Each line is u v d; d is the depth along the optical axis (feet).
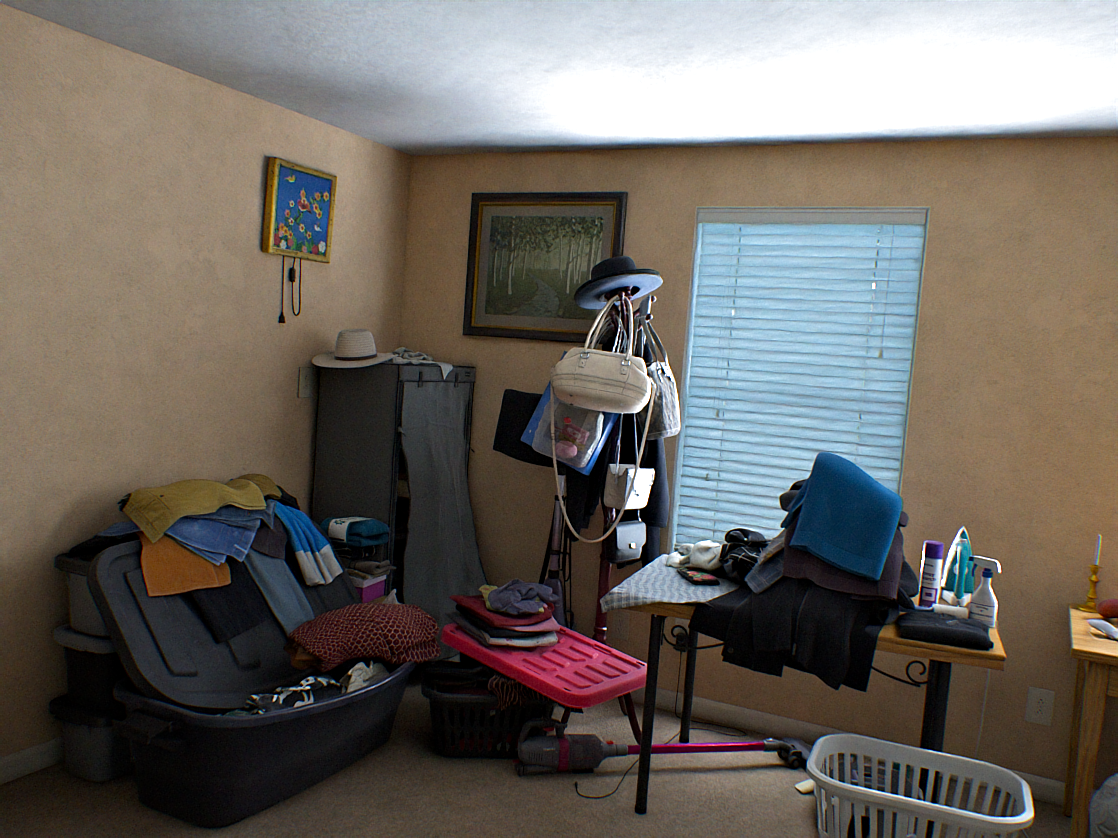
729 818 10.947
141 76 11.171
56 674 10.986
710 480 13.938
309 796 10.722
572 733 13.065
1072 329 11.731
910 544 12.652
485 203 15.178
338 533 13.182
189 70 11.643
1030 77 9.552
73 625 10.682
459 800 10.893
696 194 13.748
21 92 9.929
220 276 12.524
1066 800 11.618
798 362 13.351
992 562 10.489
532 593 12.655
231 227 12.604
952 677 12.487
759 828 10.762
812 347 13.239
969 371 12.258
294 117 13.409
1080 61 8.983
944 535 12.464
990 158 12.057
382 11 9.046
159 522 10.732
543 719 11.733
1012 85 9.847
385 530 13.551
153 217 11.515
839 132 12.282
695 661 12.951
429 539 14.177
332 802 10.624
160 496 10.900
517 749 12.067
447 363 14.689
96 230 10.858
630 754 12.031
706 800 11.356
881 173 12.634
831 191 12.923
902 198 12.531
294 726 10.058
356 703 10.763
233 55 10.866
